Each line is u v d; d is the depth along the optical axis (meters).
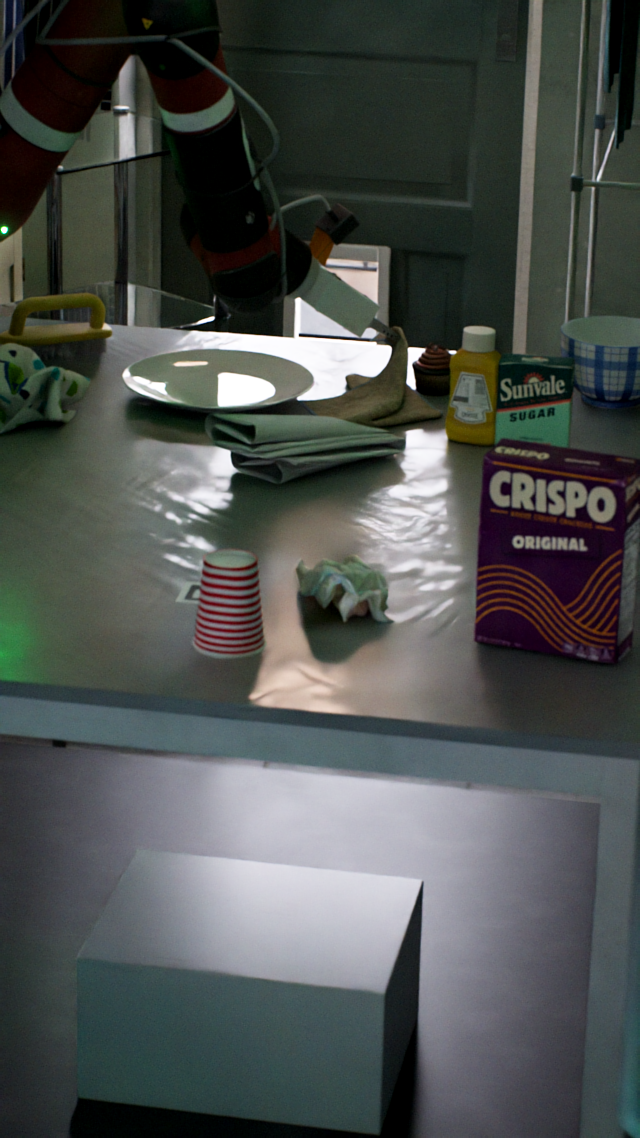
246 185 3.472
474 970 3.862
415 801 4.335
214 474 3.643
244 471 3.648
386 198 6.481
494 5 6.285
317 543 3.426
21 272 5.590
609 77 5.542
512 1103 3.556
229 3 6.381
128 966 3.466
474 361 3.733
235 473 3.648
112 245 6.388
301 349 4.147
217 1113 3.513
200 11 3.310
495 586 3.119
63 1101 3.536
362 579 3.268
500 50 6.312
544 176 6.174
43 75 3.528
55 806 4.290
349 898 3.632
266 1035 3.463
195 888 3.647
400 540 3.441
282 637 3.156
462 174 6.437
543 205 6.196
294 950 3.505
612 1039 3.055
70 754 4.459
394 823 4.264
